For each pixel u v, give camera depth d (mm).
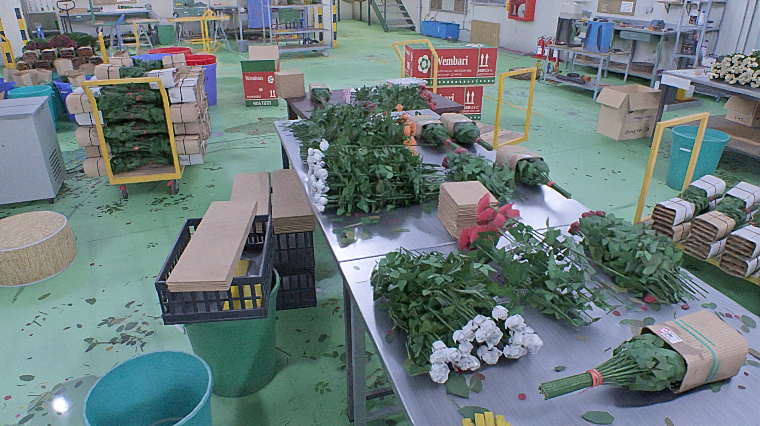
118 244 3392
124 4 12519
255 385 2185
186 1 12511
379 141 2485
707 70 4778
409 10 15460
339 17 18110
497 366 1236
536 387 1172
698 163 4060
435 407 1119
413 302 1254
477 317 1172
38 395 2164
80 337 2523
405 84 4221
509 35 11709
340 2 18848
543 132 5779
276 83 4119
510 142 4785
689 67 7808
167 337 2534
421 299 1294
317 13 11506
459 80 5872
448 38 13457
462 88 5944
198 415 1577
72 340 2502
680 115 6539
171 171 4058
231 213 2187
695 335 1165
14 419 2044
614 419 1085
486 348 1234
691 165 3366
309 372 2321
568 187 4314
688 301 1477
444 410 1111
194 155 4139
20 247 2841
